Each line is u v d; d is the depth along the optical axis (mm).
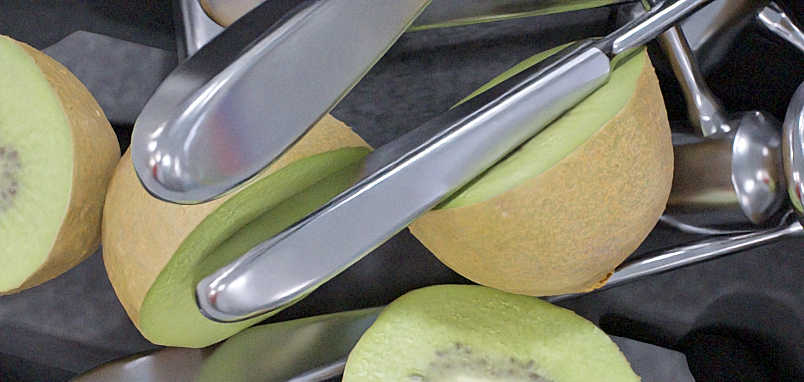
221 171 260
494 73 388
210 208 315
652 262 362
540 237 320
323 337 358
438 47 390
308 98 271
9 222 339
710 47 357
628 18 360
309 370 355
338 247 314
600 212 322
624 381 340
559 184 316
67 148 331
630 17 360
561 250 322
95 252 376
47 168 334
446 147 320
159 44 432
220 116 258
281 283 312
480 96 331
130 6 434
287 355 356
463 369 337
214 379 355
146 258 322
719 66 362
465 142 321
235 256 312
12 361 411
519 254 323
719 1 355
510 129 325
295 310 373
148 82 387
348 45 276
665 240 378
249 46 262
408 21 287
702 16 355
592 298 375
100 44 389
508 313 346
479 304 346
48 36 432
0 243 340
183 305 335
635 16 359
